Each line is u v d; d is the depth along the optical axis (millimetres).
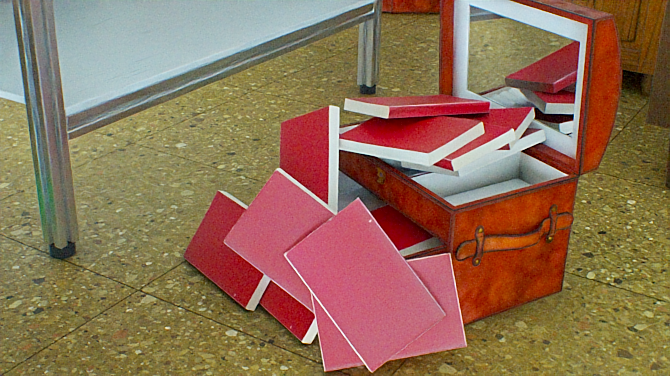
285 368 1098
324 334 1083
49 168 1263
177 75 1451
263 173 1636
